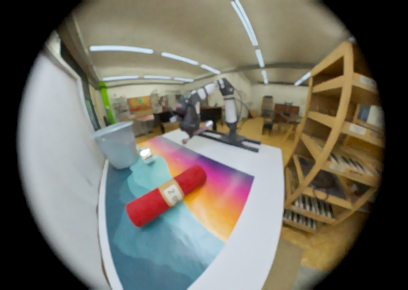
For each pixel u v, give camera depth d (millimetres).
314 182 382
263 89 5622
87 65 971
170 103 5271
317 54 877
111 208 216
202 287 61
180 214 237
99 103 2655
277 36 1014
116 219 185
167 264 105
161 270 90
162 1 446
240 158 497
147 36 1142
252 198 265
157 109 5077
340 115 151
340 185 239
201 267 104
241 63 2962
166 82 5012
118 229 157
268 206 223
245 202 256
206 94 465
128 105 3756
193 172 312
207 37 1495
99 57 1078
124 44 1112
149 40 1290
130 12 448
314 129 537
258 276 63
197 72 4233
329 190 270
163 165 481
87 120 385
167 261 112
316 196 290
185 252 137
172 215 233
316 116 391
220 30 1230
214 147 644
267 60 2294
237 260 110
